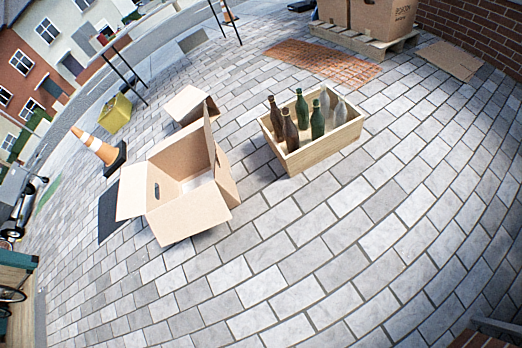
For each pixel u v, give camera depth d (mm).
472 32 725
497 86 653
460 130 650
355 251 609
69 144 2392
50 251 1211
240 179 895
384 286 520
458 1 661
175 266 779
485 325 267
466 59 808
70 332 724
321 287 588
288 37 1496
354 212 674
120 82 2759
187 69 1769
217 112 1186
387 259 557
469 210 504
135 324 678
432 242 521
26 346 715
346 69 1061
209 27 2527
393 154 726
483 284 366
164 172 898
